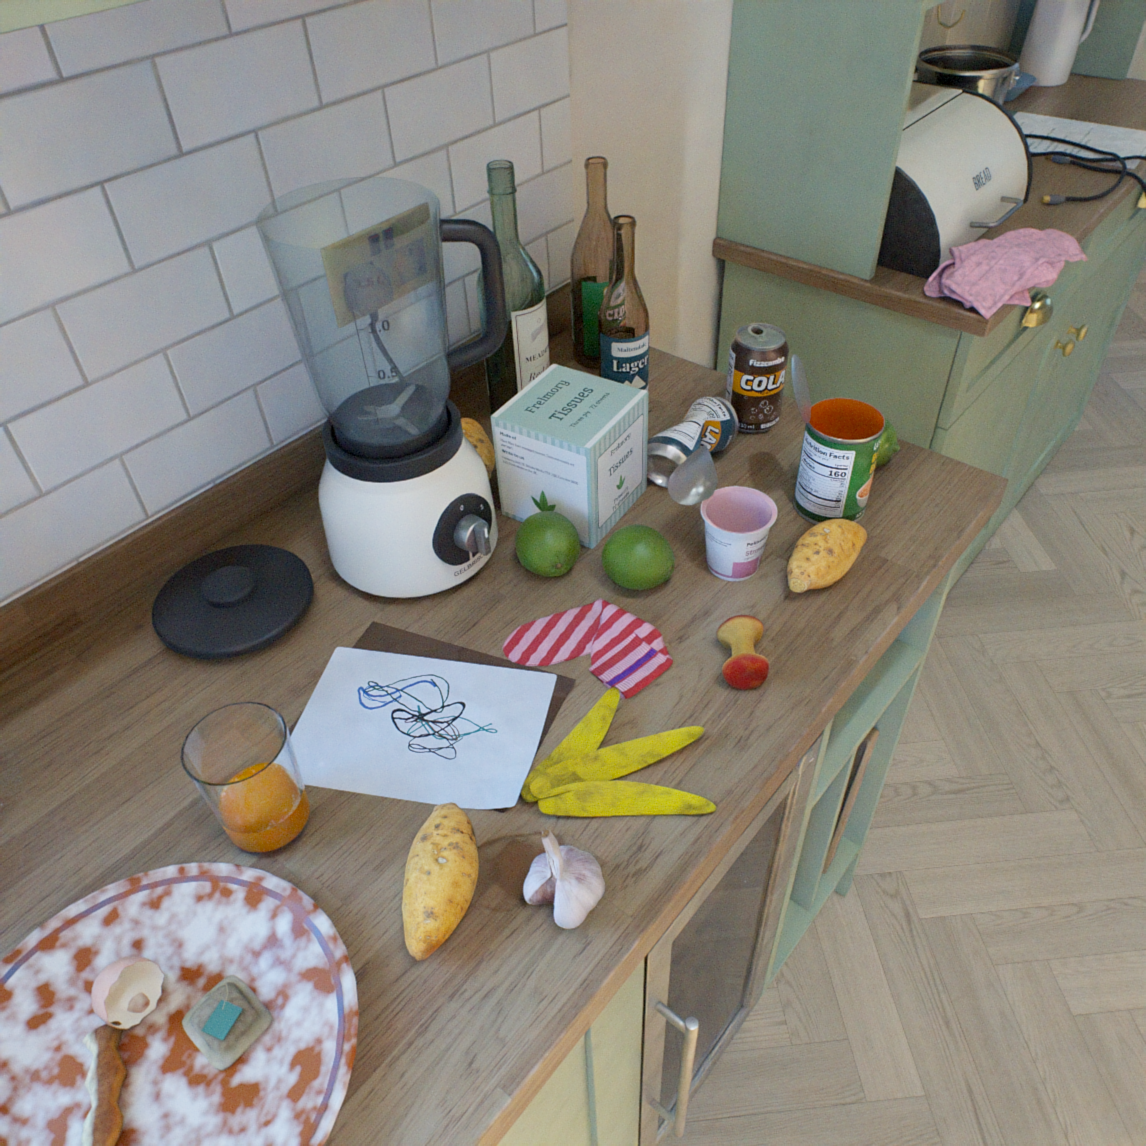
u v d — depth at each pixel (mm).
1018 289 1331
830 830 1290
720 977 1360
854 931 1596
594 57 1138
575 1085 804
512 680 834
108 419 844
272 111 841
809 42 1263
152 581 944
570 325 1301
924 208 1334
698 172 1413
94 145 739
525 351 1046
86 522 870
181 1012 627
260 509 1012
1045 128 1831
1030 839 1711
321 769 772
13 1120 582
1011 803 1767
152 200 792
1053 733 1880
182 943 661
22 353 763
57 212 739
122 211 777
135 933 662
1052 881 1650
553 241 1211
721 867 847
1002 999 1506
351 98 897
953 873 1667
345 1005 612
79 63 707
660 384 1186
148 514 917
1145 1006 1491
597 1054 786
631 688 816
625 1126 1003
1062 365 2012
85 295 782
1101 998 1502
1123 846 1695
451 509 855
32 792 766
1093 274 1814
